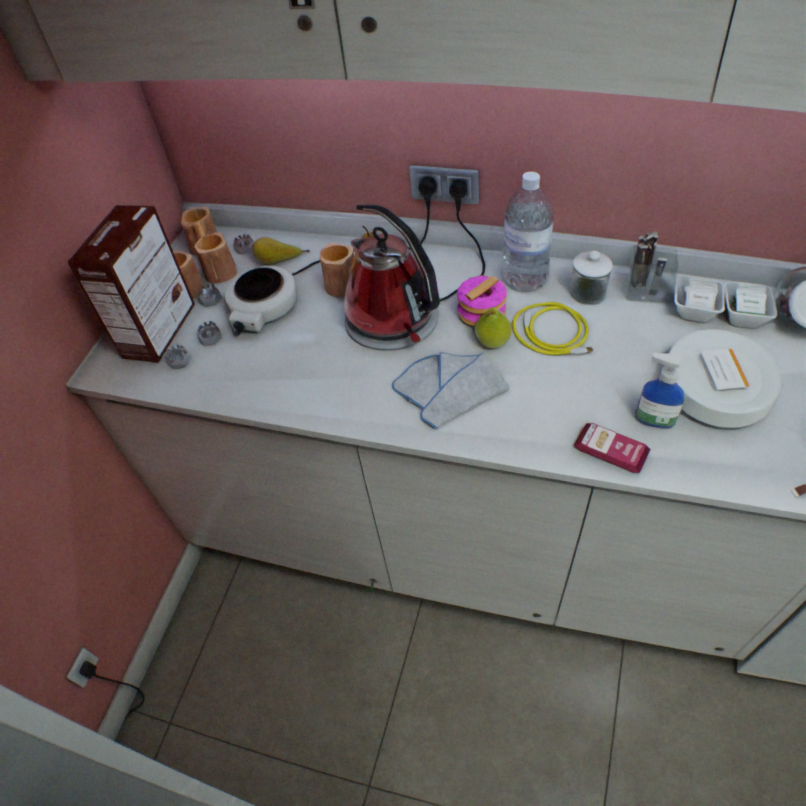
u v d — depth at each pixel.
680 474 1.141
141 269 1.319
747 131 1.191
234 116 1.477
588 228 1.469
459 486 1.327
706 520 1.193
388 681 1.806
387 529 1.565
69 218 1.334
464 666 1.815
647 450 1.162
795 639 1.457
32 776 0.213
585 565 1.451
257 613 1.966
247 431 1.383
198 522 1.868
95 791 0.251
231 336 1.464
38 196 1.239
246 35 0.979
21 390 1.284
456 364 1.326
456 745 1.680
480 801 1.585
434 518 1.460
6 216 1.172
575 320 1.405
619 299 1.436
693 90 0.868
